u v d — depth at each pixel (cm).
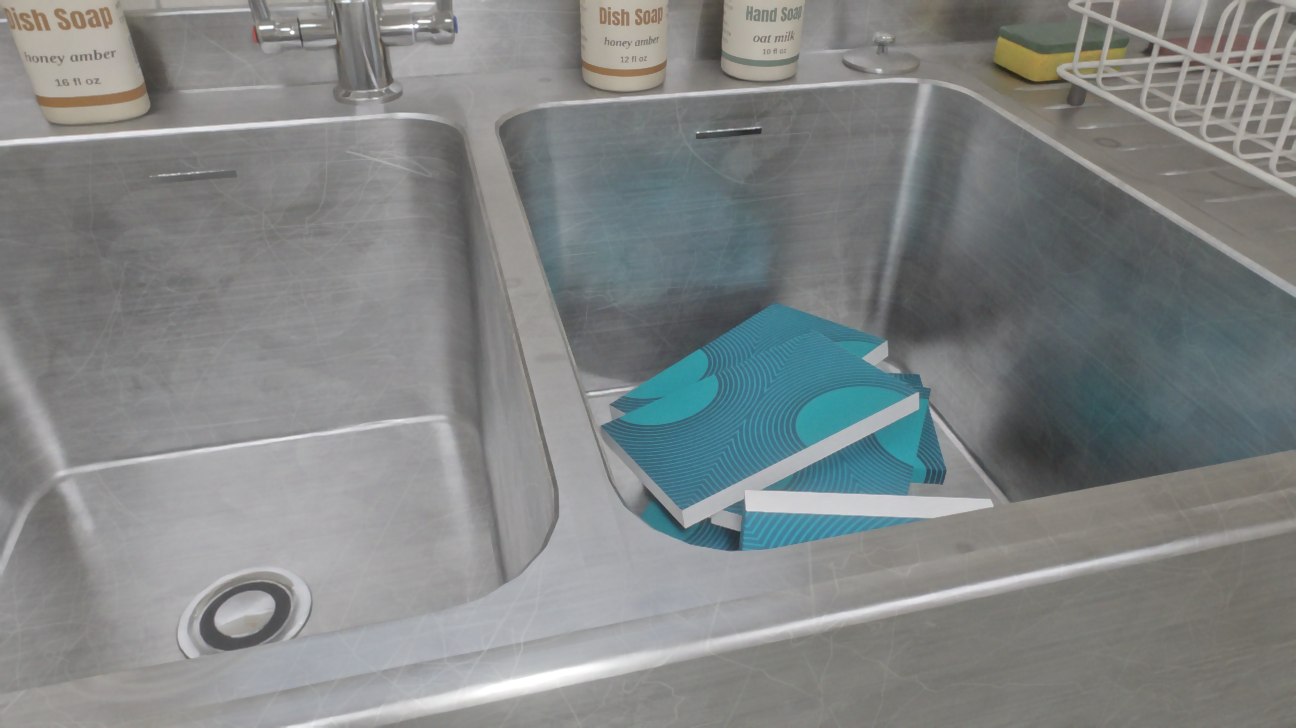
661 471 63.7
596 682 28.8
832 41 83.5
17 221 65.8
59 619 64.4
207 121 66.7
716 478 62.0
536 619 30.3
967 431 80.8
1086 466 66.5
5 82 68.4
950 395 82.9
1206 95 77.4
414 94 72.3
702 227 80.5
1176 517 34.7
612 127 73.5
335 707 27.3
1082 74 73.4
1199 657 40.0
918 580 31.8
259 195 69.2
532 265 50.0
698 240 81.1
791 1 72.8
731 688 30.9
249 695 27.8
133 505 73.7
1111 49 79.5
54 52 62.4
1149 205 58.5
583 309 81.8
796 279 86.1
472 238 66.9
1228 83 80.5
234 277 72.0
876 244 86.1
